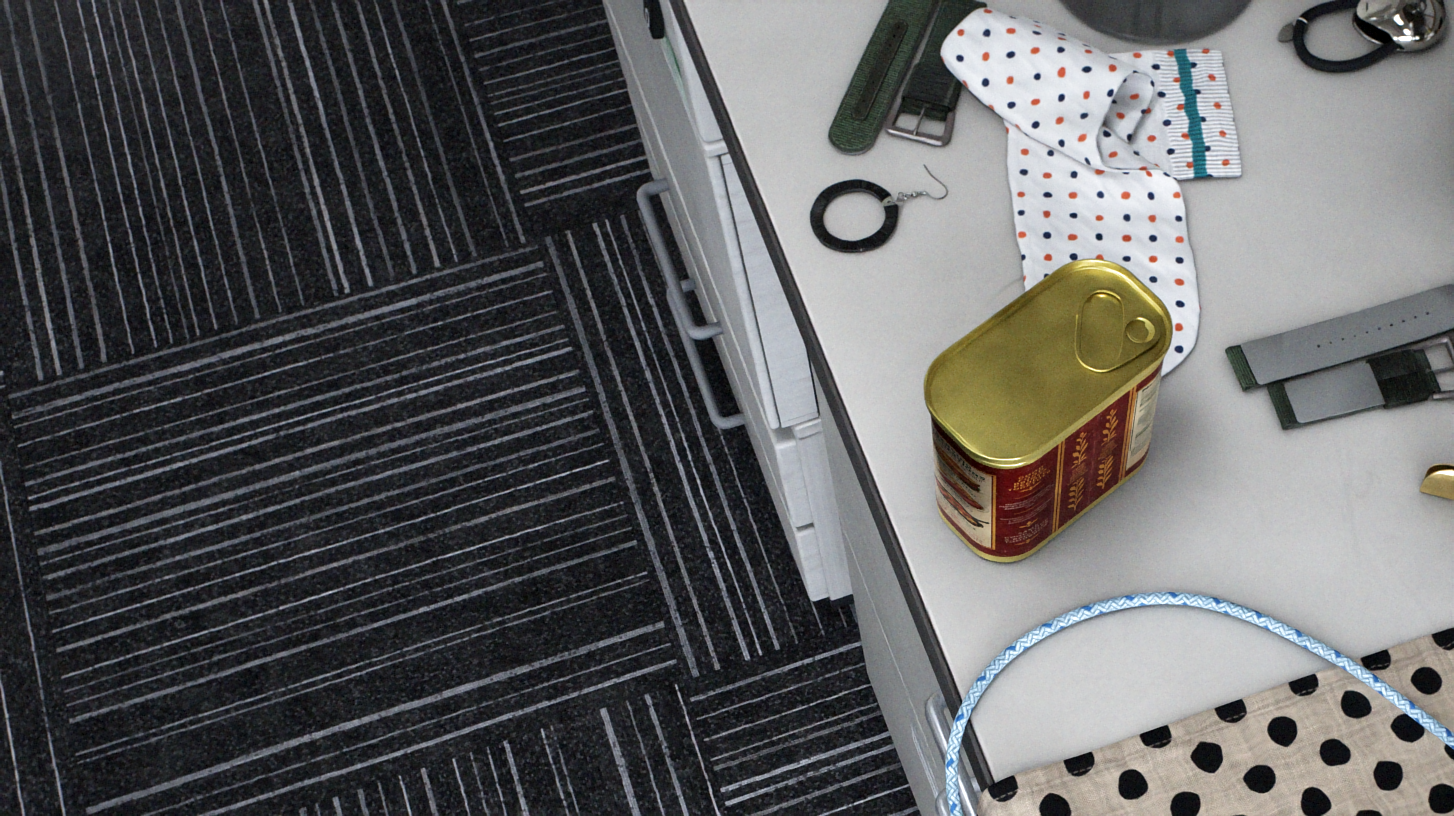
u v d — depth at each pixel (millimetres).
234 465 1710
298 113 1879
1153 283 706
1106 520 668
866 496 696
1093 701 639
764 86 746
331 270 1801
